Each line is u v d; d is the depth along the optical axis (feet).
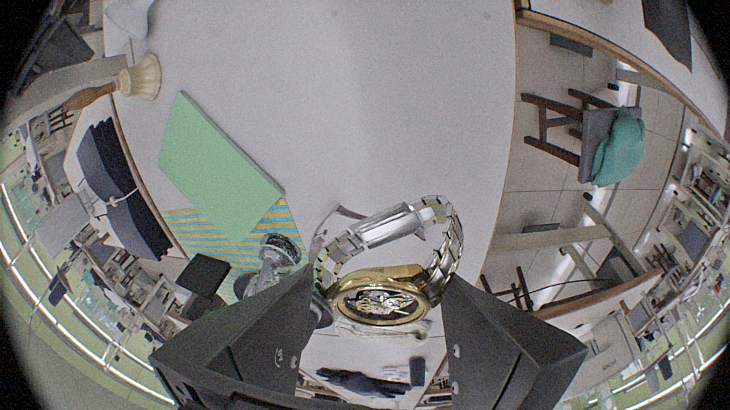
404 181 0.853
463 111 0.664
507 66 0.539
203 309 4.527
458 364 0.230
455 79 0.604
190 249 1.333
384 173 0.842
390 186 0.873
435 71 0.599
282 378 0.211
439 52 0.558
